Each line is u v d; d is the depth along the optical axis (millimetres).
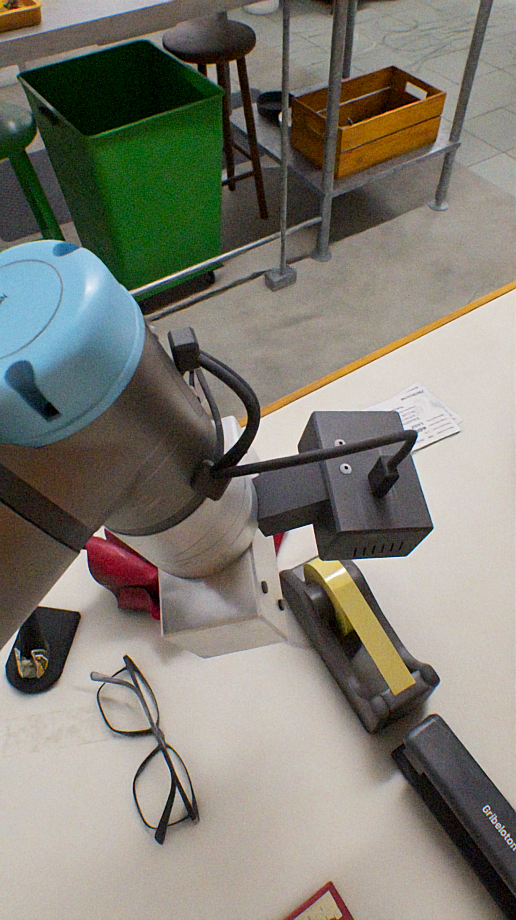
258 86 3106
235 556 283
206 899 421
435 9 3681
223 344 2005
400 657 484
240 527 274
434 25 3538
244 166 2654
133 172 1667
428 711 491
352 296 2138
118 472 193
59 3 1361
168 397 201
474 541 580
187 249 1972
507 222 2385
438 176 2586
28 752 477
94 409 173
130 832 445
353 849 437
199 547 260
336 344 1998
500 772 465
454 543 579
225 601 279
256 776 465
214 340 2017
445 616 537
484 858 426
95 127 1964
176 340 214
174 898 421
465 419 668
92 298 166
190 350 213
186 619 280
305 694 500
